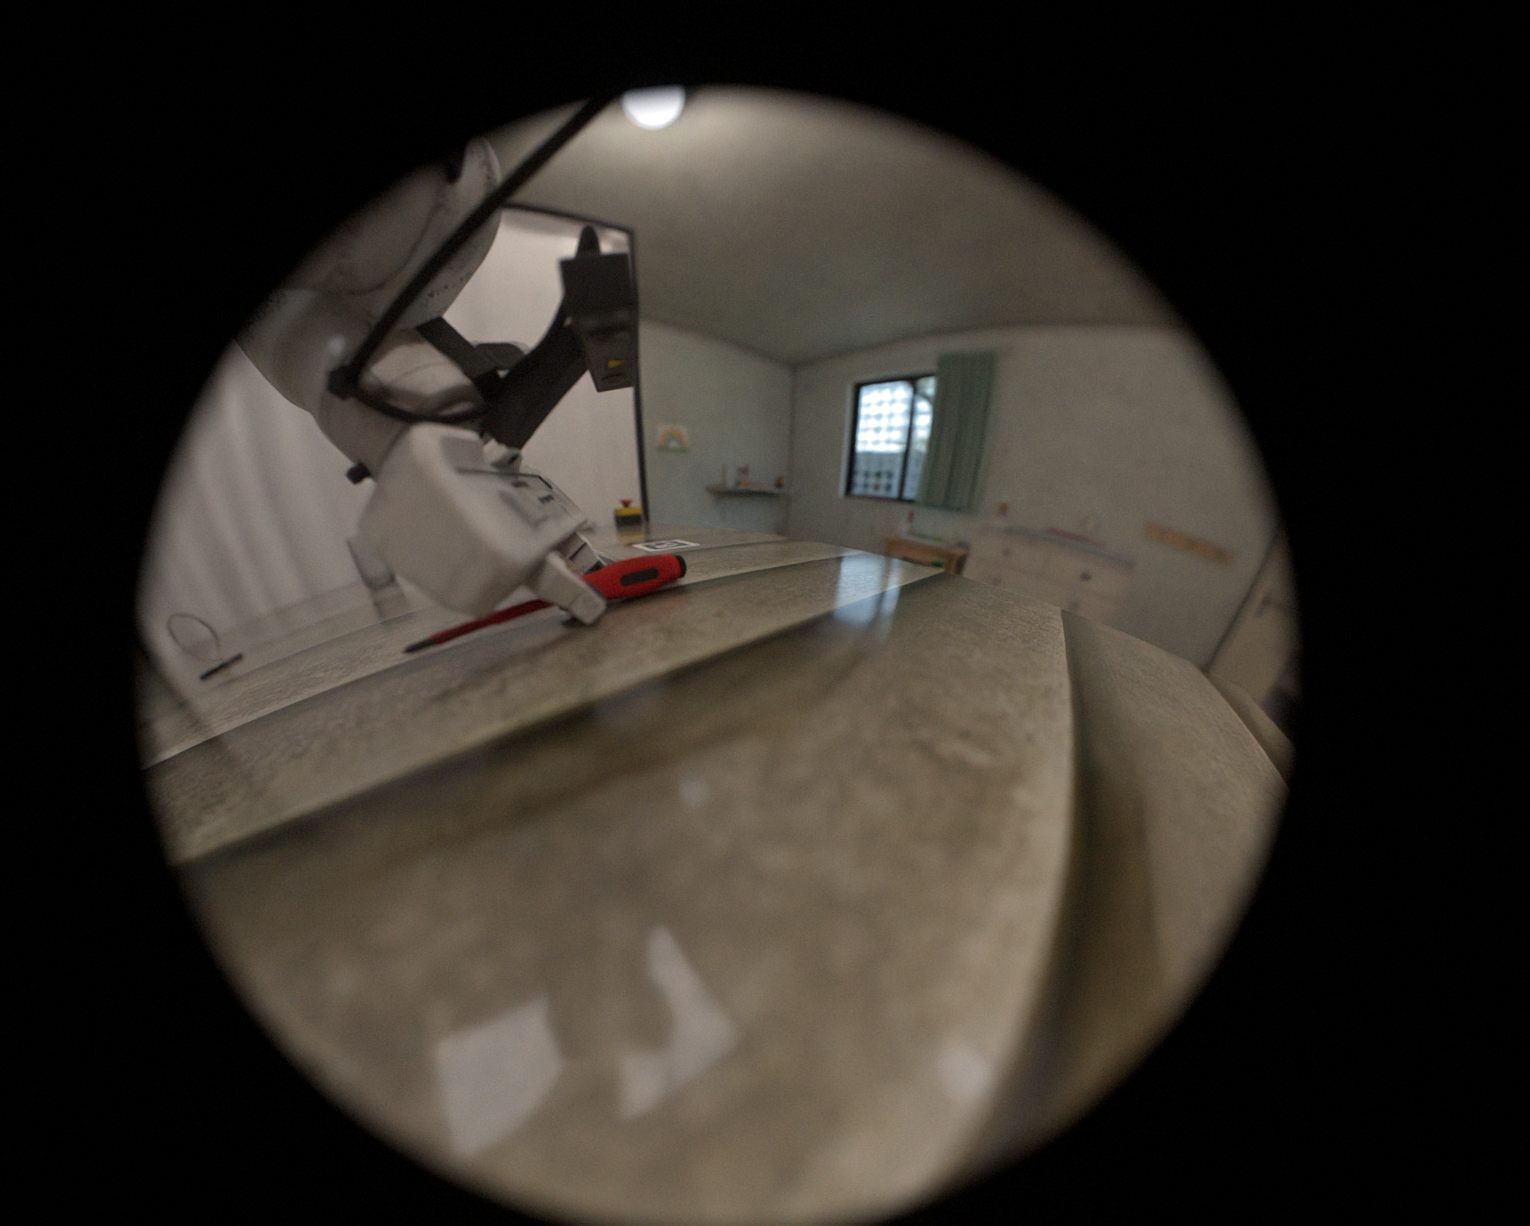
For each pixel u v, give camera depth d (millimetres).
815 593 230
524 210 300
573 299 72
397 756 82
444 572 87
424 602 257
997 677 124
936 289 866
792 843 65
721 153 344
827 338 1618
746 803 75
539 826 67
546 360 109
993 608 218
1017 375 1066
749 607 201
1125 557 824
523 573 107
